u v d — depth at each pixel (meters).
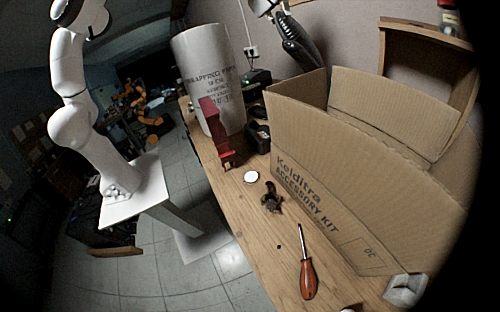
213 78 0.360
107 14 0.217
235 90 0.410
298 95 0.218
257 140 0.336
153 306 0.266
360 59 0.298
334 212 0.106
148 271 0.541
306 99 0.229
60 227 0.752
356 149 0.067
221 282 0.459
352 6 0.198
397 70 0.148
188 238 0.794
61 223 0.825
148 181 0.425
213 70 0.349
